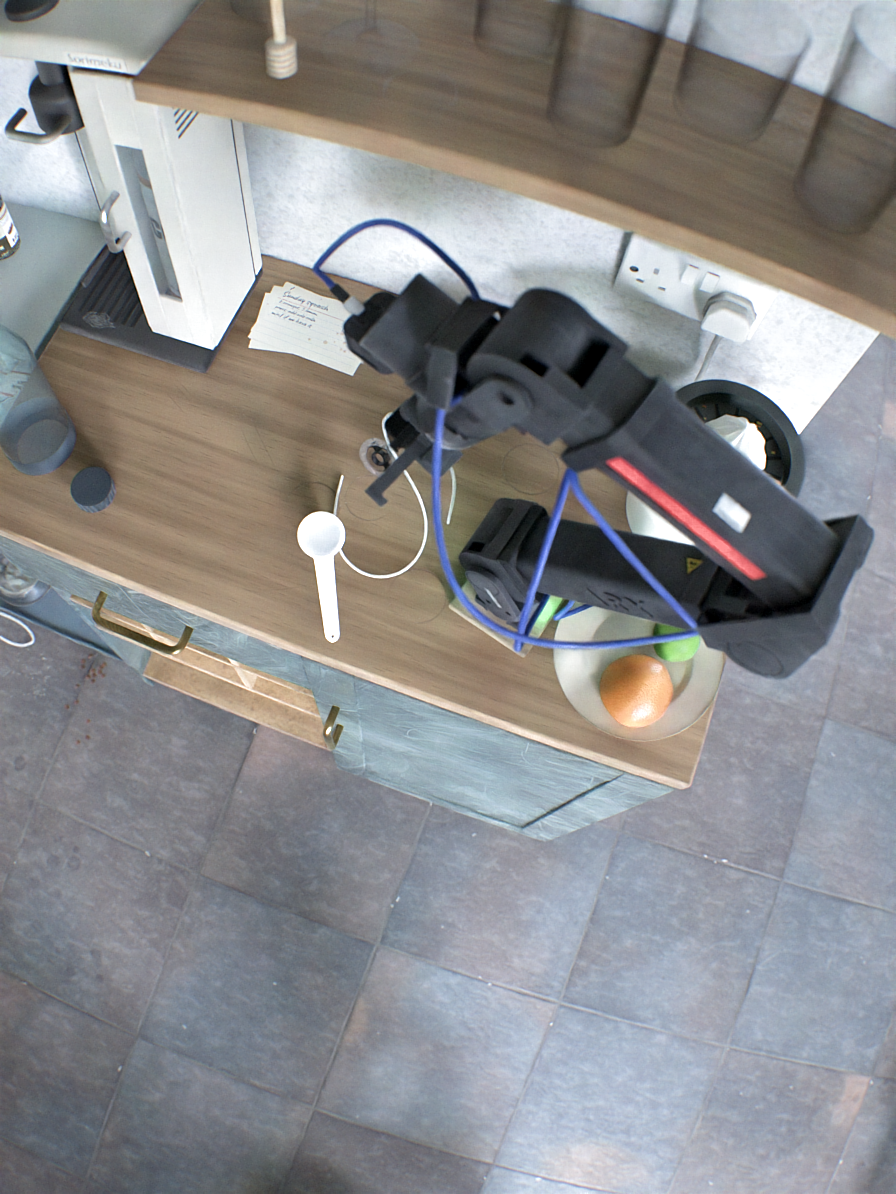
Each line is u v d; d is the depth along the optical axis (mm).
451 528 970
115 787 1720
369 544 958
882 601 1958
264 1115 1530
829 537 580
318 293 1055
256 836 1712
